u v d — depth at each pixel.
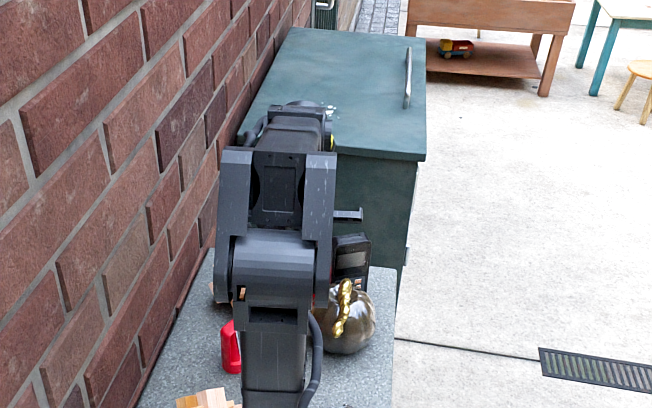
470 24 3.676
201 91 0.974
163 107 0.816
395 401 1.964
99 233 0.668
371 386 0.876
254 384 0.534
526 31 3.659
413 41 1.592
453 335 2.204
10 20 0.480
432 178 3.051
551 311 2.326
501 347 2.169
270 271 0.460
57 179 0.570
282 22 1.629
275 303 0.472
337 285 0.917
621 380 2.075
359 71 1.423
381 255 1.279
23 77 0.503
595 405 1.993
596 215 2.849
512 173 3.119
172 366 0.891
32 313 0.555
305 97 1.299
